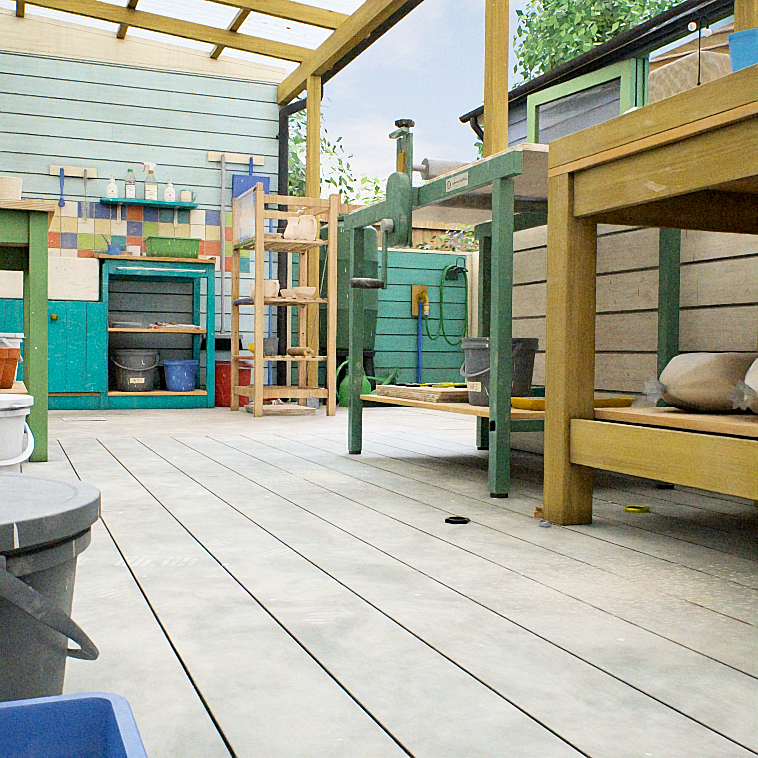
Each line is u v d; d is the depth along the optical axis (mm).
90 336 5458
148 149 6118
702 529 1913
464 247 9185
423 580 1459
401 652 1107
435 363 6913
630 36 4945
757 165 1452
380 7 4649
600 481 2621
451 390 2807
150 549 1664
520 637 1171
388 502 2214
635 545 1745
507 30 3590
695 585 1446
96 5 5432
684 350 2559
